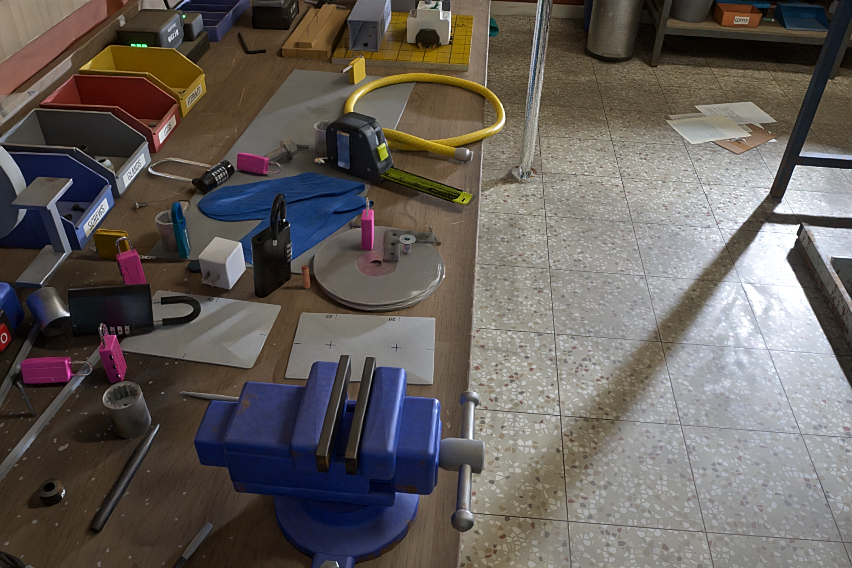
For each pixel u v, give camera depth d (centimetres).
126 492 60.8
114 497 59.3
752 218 248.5
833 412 179.1
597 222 244.4
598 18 349.1
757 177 271.0
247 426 53.4
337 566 54.0
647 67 353.5
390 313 79.6
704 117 310.4
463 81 126.2
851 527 153.2
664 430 173.9
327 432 50.7
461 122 116.5
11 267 84.7
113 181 95.3
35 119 101.8
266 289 80.6
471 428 57.2
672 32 342.4
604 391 183.7
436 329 77.7
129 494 60.6
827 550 148.8
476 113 119.3
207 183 96.4
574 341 198.1
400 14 153.9
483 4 164.1
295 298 81.3
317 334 76.4
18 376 71.0
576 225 242.7
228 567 55.7
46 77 107.5
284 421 53.8
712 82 341.2
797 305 212.0
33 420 66.6
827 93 335.3
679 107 318.0
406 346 75.3
